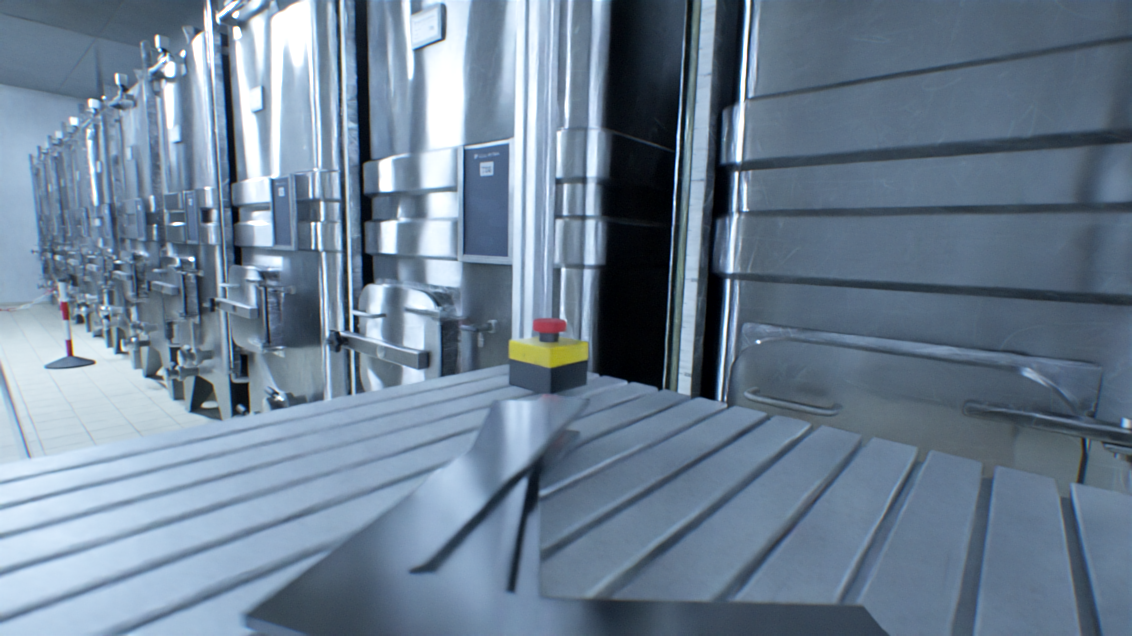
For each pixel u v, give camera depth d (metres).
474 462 0.312
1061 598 0.257
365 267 1.867
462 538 0.240
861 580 0.286
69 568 0.256
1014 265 0.596
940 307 0.662
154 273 3.340
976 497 0.367
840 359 0.683
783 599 0.250
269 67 1.917
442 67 1.266
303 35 1.721
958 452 0.606
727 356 0.859
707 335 1.484
